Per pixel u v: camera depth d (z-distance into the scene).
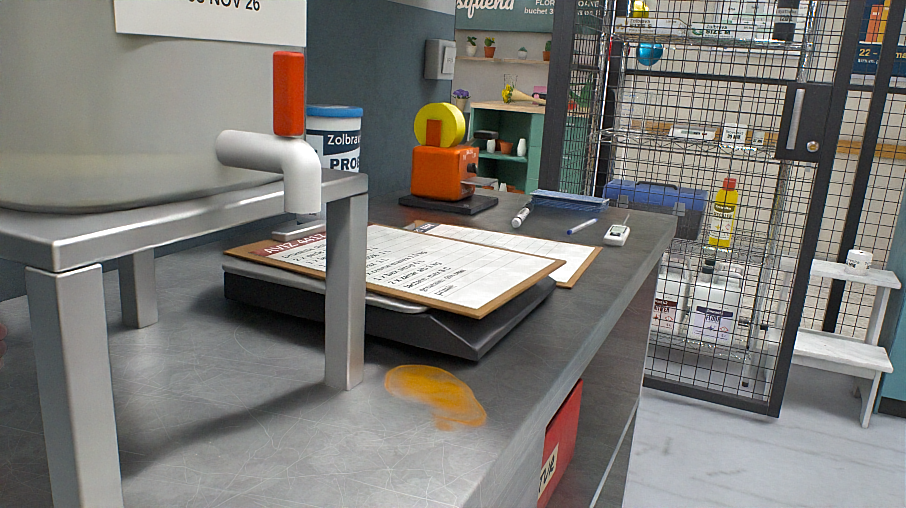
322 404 0.521
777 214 2.444
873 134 2.656
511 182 5.808
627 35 2.662
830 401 2.547
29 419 0.472
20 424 0.465
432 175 1.256
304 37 0.449
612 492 1.503
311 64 1.085
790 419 2.391
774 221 2.456
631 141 4.667
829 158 2.070
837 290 2.835
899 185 4.045
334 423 0.495
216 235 0.955
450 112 1.246
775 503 1.899
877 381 2.307
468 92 5.731
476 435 0.491
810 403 2.522
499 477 0.477
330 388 0.548
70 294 0.300
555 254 0.975
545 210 1.304
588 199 1.330
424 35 1.410
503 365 0.611
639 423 2.304
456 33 5.975
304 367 0.582
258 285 0.692
